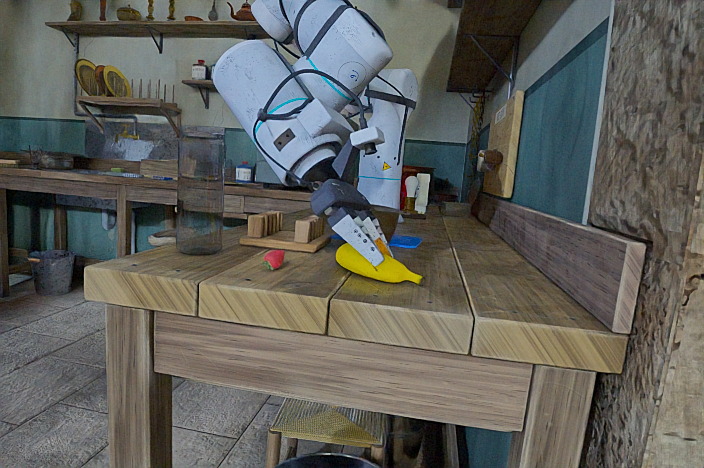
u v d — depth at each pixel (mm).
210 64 2960
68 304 2814
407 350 479
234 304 483
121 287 505
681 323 354
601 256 466
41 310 2663
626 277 411
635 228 444
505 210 1068
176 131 3013
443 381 477
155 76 3038
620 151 491
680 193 365
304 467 977
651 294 394
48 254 3094
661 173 398
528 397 466
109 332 528
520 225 883
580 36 668
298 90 586
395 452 1442
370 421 1142
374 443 1051
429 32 2698
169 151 3082
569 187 658
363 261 558
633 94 469
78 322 2533
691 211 347
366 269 554
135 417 538
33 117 3248
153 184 2490
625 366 428
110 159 3158
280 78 579
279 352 506
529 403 460
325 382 501
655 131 416
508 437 867
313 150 562
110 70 2895
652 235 410
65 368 1980
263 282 509
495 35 1197
